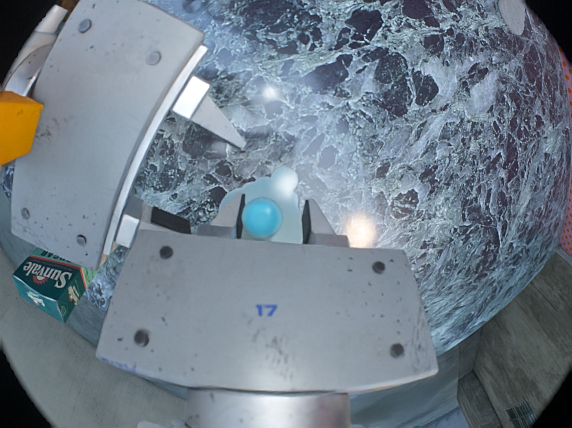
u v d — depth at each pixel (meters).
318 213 0.145
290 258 0.101
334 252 0.106
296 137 0.281
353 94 0.262
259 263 0.097
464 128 0.290
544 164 0.336
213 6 0.193
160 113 0.095
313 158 0.295
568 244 0.452
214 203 0.308
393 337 0.080
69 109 0.061
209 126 0.108
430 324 0.515
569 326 0.568
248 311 0.082
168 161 0.275
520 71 0.238
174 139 0.263
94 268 0.100
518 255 0.462
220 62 0.229
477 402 2.686
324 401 0.059
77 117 0.064
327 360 0.072
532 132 0.297
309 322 0.082
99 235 0.094
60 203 0.076
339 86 0.256
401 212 0.345
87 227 0.089
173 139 0.263
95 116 0.069
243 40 0.220
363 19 0.215
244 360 0.069
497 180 0.340
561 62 0.205
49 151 0.063
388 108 0.272
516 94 0.261
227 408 0.052
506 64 0.235
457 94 0.265
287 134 0.278
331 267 0.101
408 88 0.261
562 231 0.478
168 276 0.086
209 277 0.089
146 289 0.080
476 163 0.319
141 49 0.064
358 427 0.064
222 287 0.087
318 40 0.228
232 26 0.209
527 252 0.469
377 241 0.365
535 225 0.422
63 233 0.082
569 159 0.339
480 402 2.637
